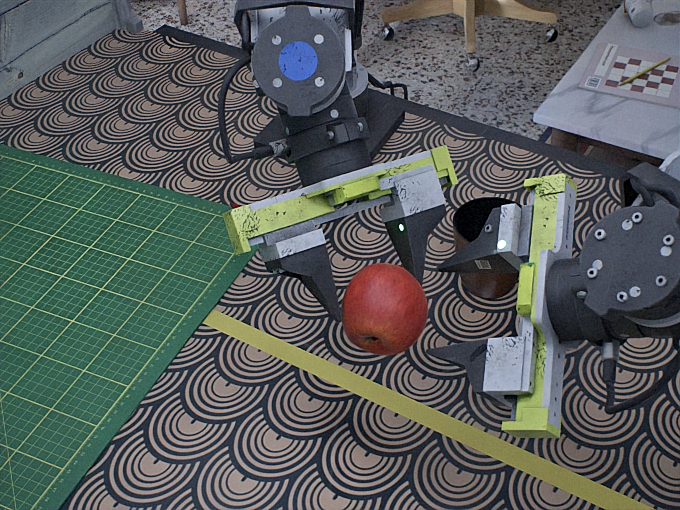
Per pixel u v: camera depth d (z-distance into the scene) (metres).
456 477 0.799
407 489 0.792
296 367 0.896
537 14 3.012
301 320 0.942
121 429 0.847
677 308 0.548
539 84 2.868
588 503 0.776
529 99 2.808
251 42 0.659
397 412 0.852
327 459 0.817
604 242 0.550
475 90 2.853
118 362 0.904
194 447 0.830
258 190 1.102
